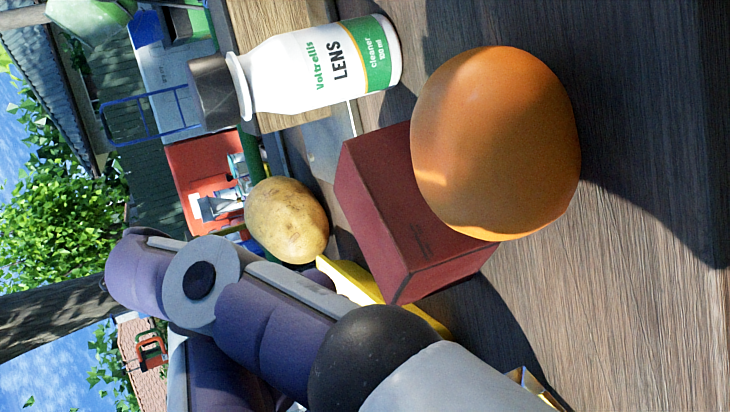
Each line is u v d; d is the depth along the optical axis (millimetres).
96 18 3193
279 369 98
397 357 88
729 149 164
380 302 391
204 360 118
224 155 5146
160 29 4376
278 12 410
